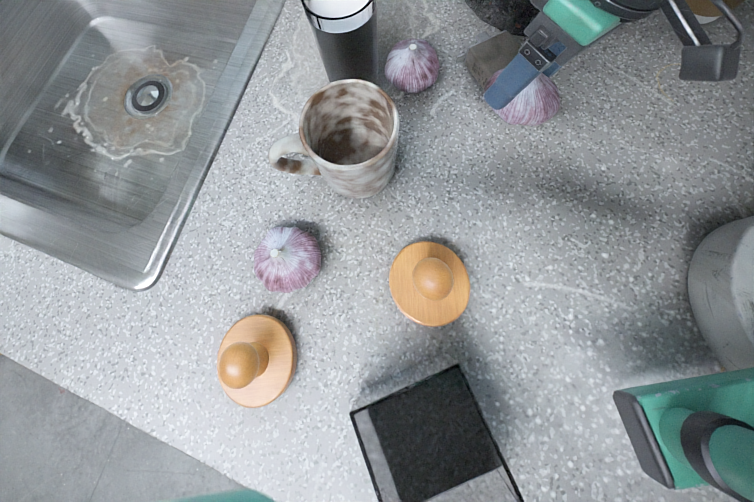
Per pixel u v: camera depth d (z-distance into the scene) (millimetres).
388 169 338
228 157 423
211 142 429
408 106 414
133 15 758
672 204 334
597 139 368
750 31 388
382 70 438
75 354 361
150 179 619
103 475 1086
